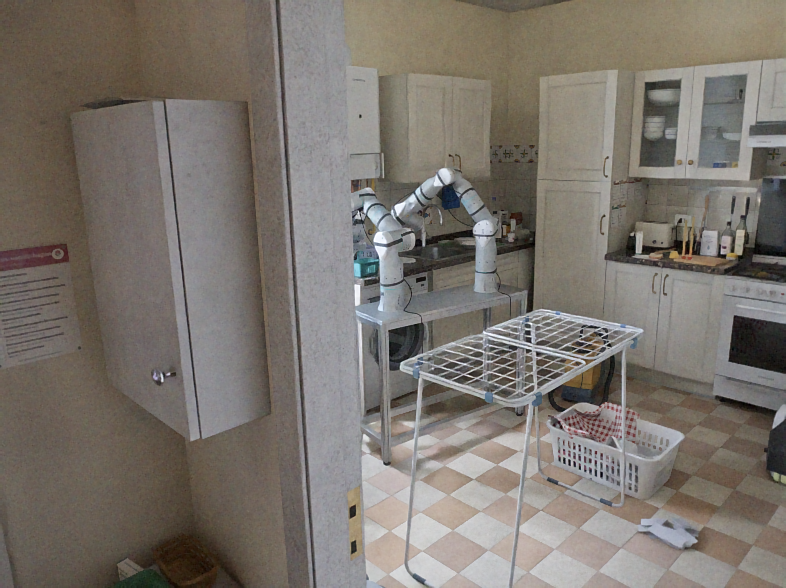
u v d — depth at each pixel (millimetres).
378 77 3952
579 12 4716
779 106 3608
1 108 1022
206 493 1333
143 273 965
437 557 2545
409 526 2426
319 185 926
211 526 1349
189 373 937
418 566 2493
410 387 4184
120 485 1276
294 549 1068
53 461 1173
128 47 1149
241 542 1250
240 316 983
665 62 4332
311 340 963
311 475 1009
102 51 1119
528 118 5216
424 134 4201
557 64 4931
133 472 1292
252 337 1005
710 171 3946
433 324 4202
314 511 1026
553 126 4420
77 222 1136
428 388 4298
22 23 1023
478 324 4569
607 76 4064
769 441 3095
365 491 3042
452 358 4413
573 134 4320
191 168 885
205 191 906
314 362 975
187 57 1039
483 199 5304
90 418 1210
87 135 1033
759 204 4069
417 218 3825
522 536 2668
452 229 5076
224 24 938
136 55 1162
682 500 2902
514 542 2076
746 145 3767
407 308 3304
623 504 2819
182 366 927
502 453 3383
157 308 950
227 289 958
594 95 4155
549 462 3277
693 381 4095
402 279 3249
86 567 1251
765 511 2797
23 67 1035
